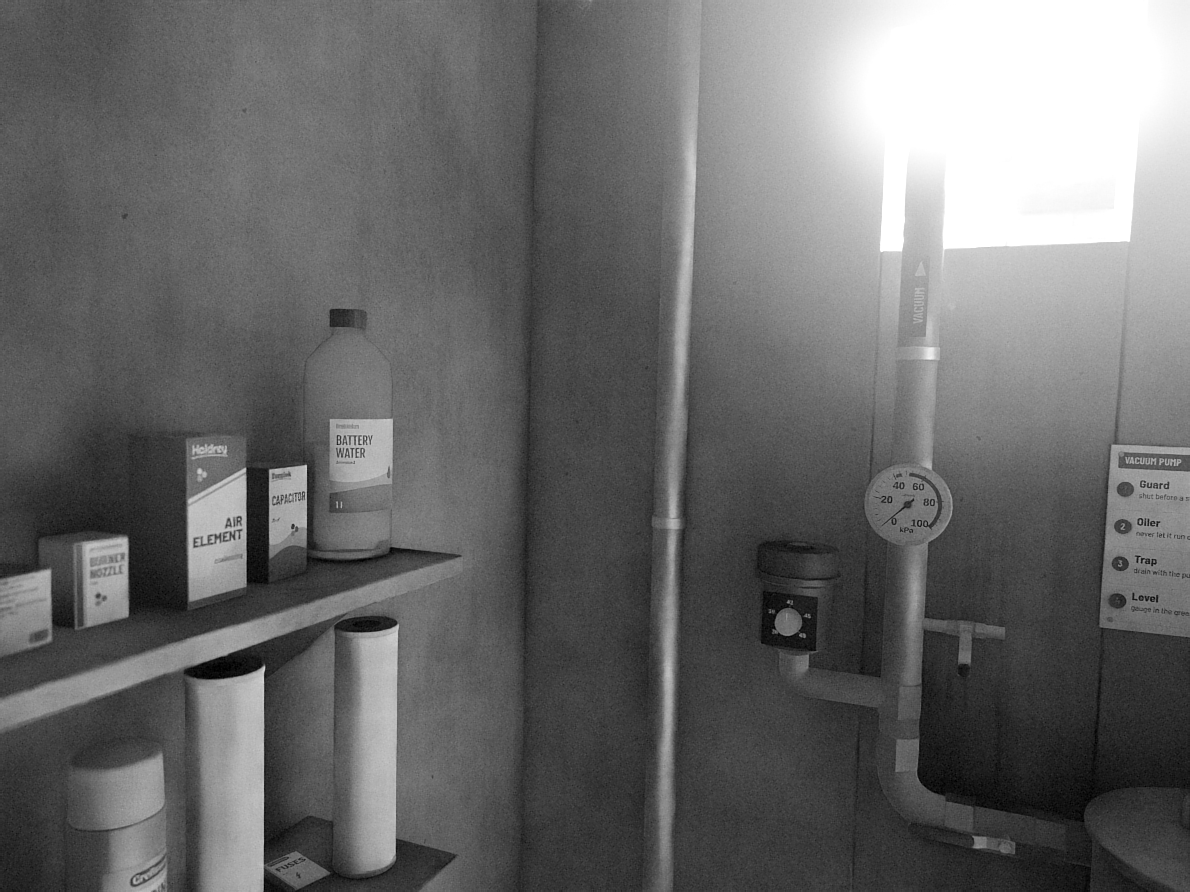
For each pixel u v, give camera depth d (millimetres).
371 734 869
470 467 1293
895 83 1297
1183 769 1124
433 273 1179
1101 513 1143
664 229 1268
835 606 1281
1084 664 1160
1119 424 1129
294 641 840
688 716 1379
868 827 1281
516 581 1448
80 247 712
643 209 1360
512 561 1432
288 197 923
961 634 1085
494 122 1307
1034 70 2202
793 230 1274
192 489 653
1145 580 1124
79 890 639
